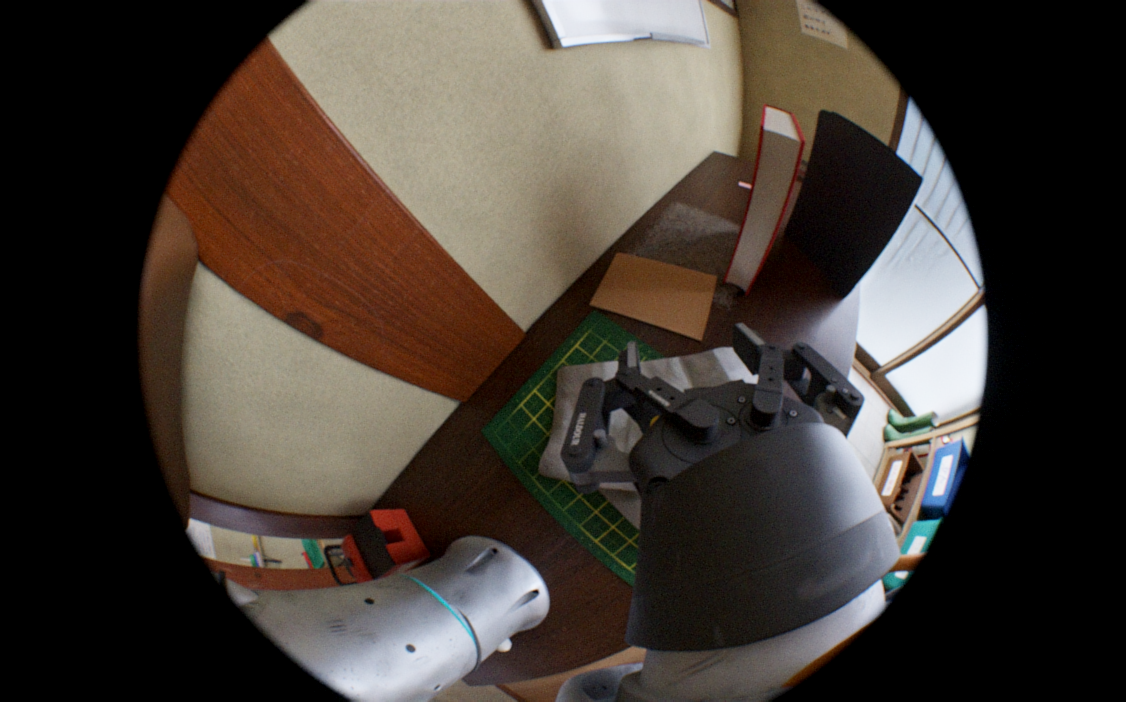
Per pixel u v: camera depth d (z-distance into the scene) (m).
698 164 0.399
